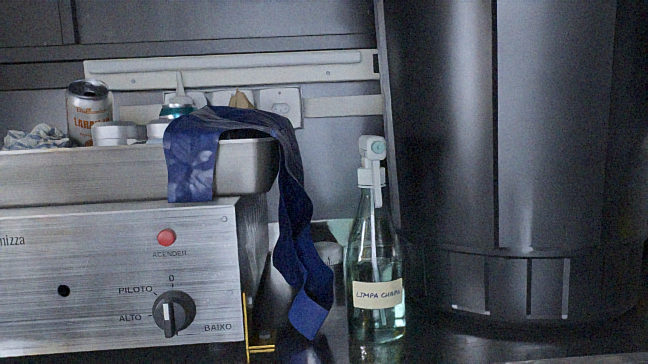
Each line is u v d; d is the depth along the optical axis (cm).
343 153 97.9
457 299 59.9
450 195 57.7
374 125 97.5
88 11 91.9
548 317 55.7
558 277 55.0
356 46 93.2
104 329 53.8
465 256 58.1
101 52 90.9
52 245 52.3
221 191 58.1
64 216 52.0
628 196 55.0
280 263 66.5
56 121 94.1
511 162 53.0
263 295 73.4
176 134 54.7
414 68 58.5
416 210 62.5
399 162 64.6
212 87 94.9
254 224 72.6
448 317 62.2
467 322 60.4
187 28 93.3
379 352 53.7
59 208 55.7
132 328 53.9
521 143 52.4
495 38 51.2
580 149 51.9
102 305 53.4
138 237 52.7
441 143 57.3
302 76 91.8
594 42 49.8
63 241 52.3
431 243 60.7
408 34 58.5
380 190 51.3
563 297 55.3
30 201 57.0
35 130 69.4
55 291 52.9
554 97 51.1
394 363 51.1
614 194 54.0
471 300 58.7
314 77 91.9
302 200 71.6
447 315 62.4
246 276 59.8
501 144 52.8
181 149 54.1
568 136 51.7
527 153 52.5
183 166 53.6
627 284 57.7
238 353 55.1
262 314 66.0
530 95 51.4
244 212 61.2
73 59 90.8
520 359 50.7
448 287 60.2
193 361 53.7
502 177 53.5
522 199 53.5
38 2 91.2
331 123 97.0
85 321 53.5
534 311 56.0
